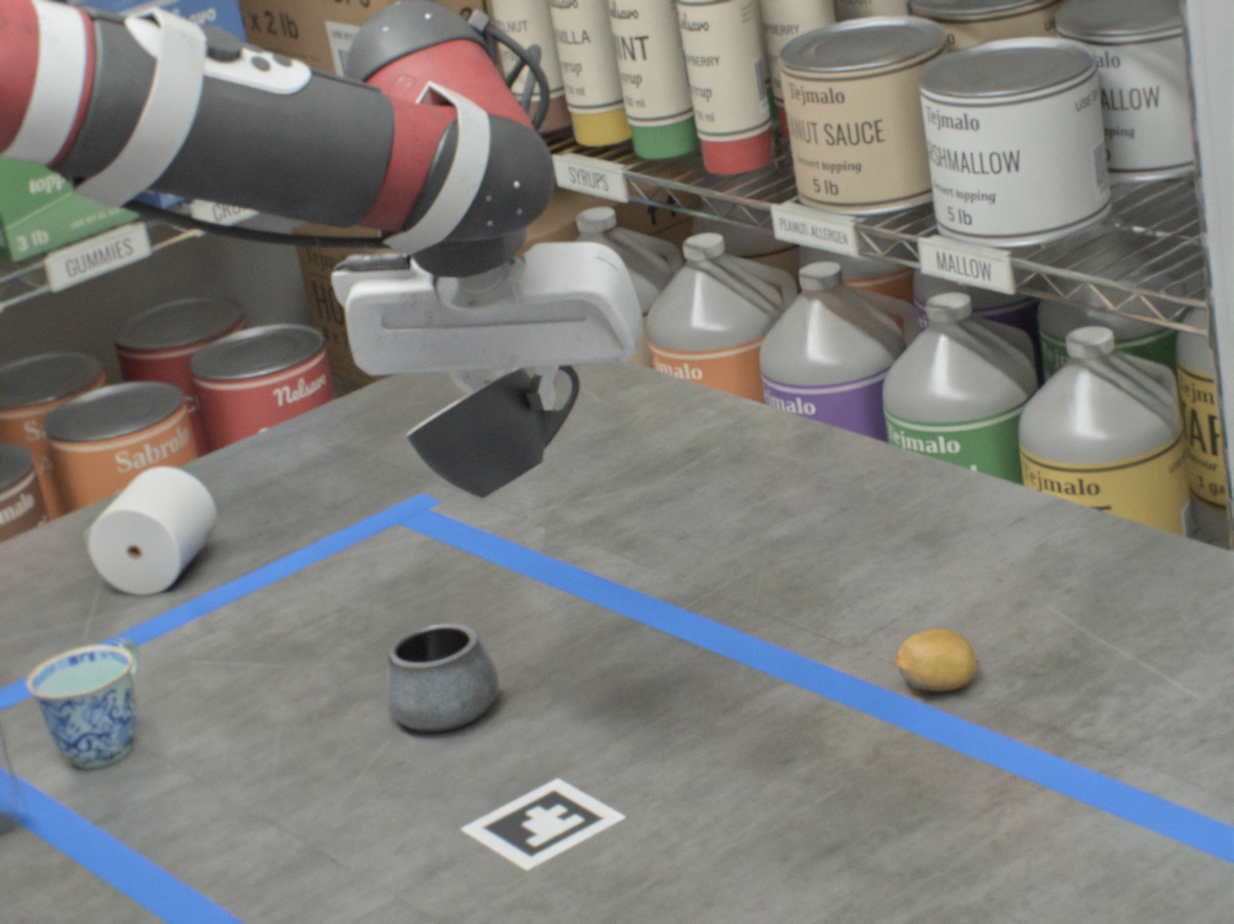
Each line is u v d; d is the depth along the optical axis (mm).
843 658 2165
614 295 1961
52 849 2086
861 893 1872
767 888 1894
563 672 2213
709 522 2418
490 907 1924
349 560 2458
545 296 1953
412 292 1980
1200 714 2013
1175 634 2123
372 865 1997
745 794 2006
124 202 1666
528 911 1913
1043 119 2679
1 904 2028
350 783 2106
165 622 2401
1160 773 1951
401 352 2015
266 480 2644
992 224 2722
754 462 2516
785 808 1982
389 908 1943
